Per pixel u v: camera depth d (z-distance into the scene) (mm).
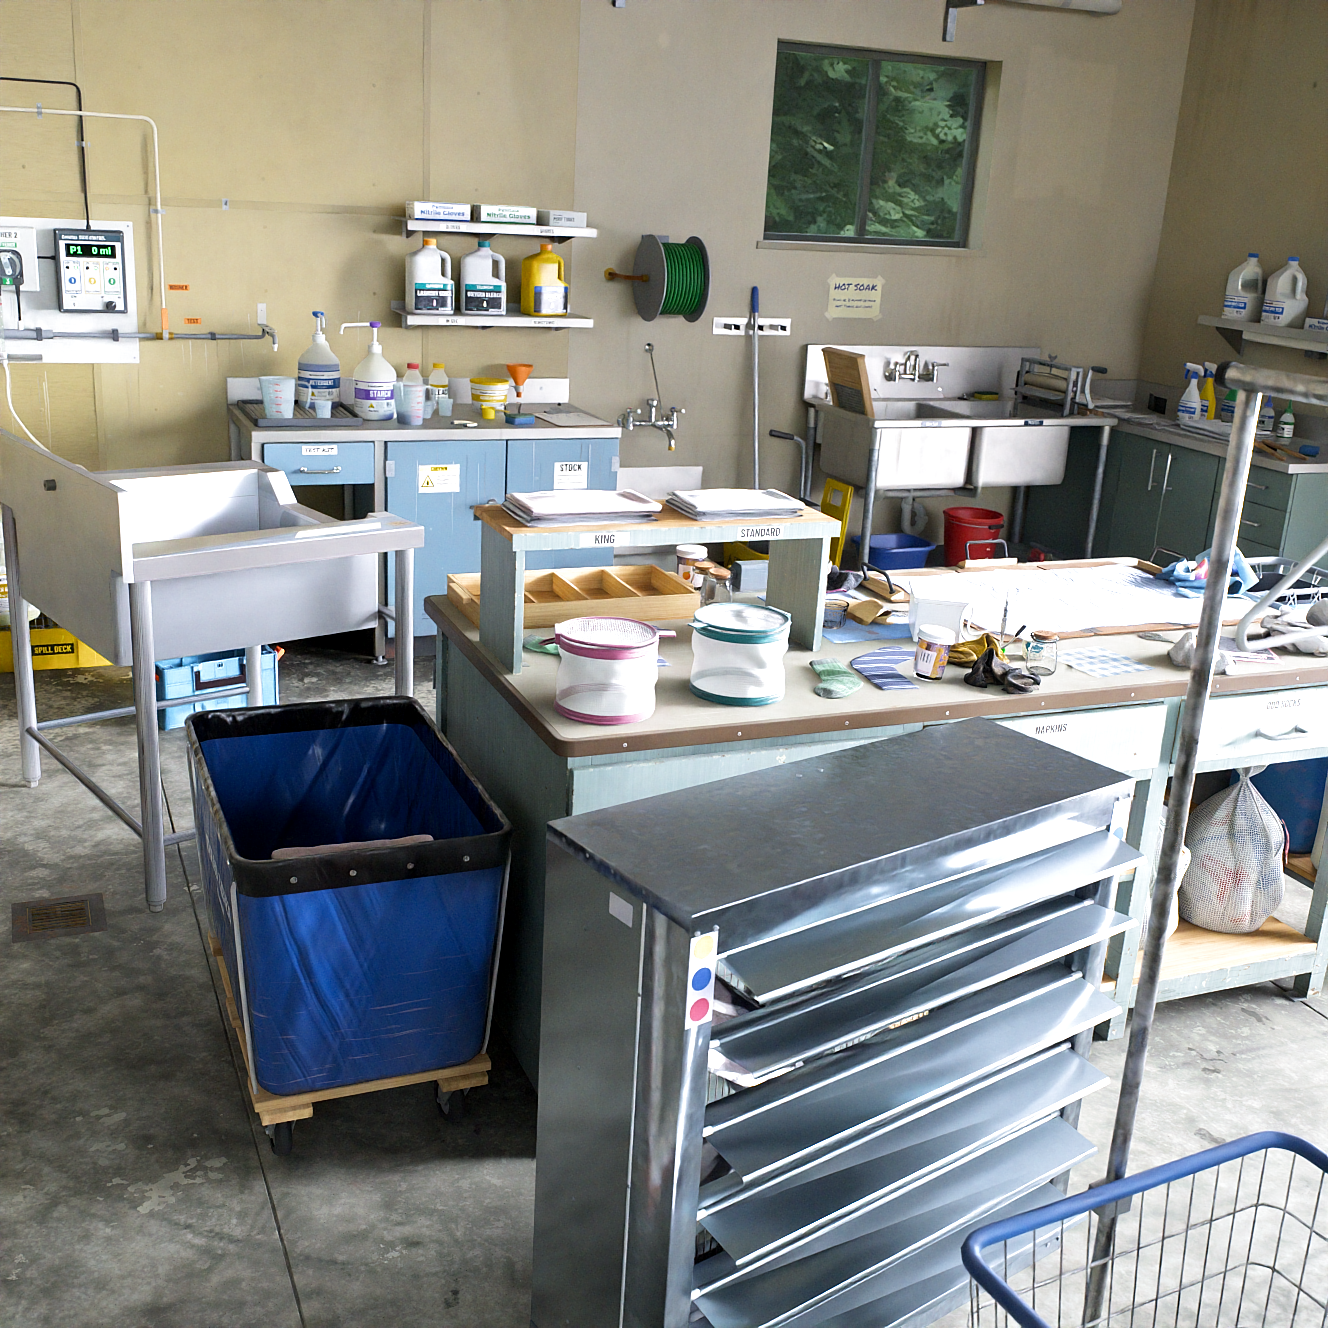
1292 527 5808
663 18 5895
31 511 3891
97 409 5516
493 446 5503
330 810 3328
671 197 6129
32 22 5068
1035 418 6390
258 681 4716
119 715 4467
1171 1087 3197
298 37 5401
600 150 5957
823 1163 2188
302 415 5435
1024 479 6498
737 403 6527
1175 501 6326
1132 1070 1736
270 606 3786
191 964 3459
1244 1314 2551
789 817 2177
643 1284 2090
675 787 2686
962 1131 2295
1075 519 6938
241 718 3195
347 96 5526
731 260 6314
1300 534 5836
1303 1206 2838
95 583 3595
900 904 2112
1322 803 3781
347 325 5411
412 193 5721
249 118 5420
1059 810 2297
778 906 1963
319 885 2561
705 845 2069
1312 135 6259
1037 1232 2491
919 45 6349
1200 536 6206
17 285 5184
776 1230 2056
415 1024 2742
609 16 5812
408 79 5591
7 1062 3051
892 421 6116
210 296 5552
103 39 5165
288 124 5477
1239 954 3468
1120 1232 2737
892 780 2336
